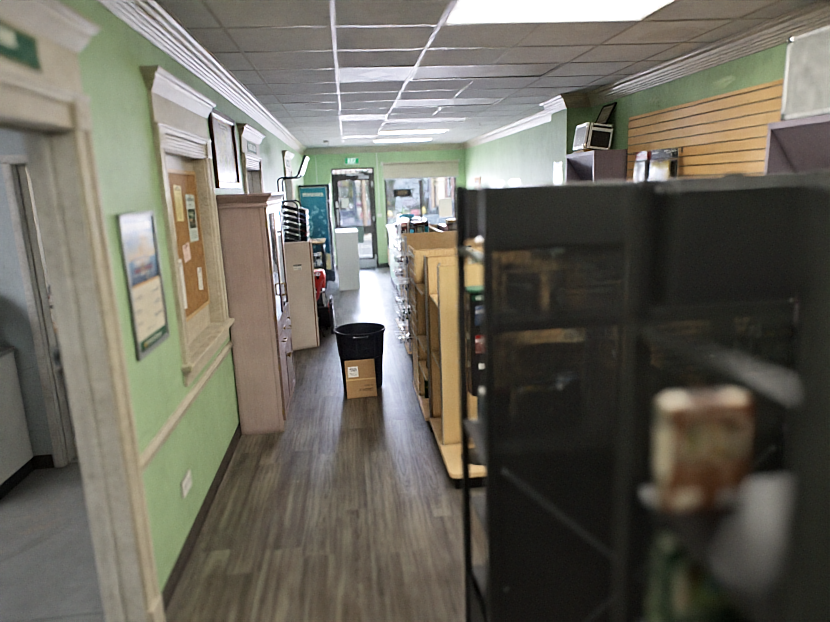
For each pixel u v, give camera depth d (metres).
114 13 2.569
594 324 1.840
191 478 3.284
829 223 0.536
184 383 3.261
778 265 0.881
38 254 4.078
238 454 4.333
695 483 0.932
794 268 0.885
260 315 4.493
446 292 3.831
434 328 4.391
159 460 2.786
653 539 0.987
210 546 3.219
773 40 3.812
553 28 3.670
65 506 3.707
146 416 2.652
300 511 3.529
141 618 2.499
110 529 2.396
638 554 1.013
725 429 0.918
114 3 2.512
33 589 2.932
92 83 2.304
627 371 0.952
